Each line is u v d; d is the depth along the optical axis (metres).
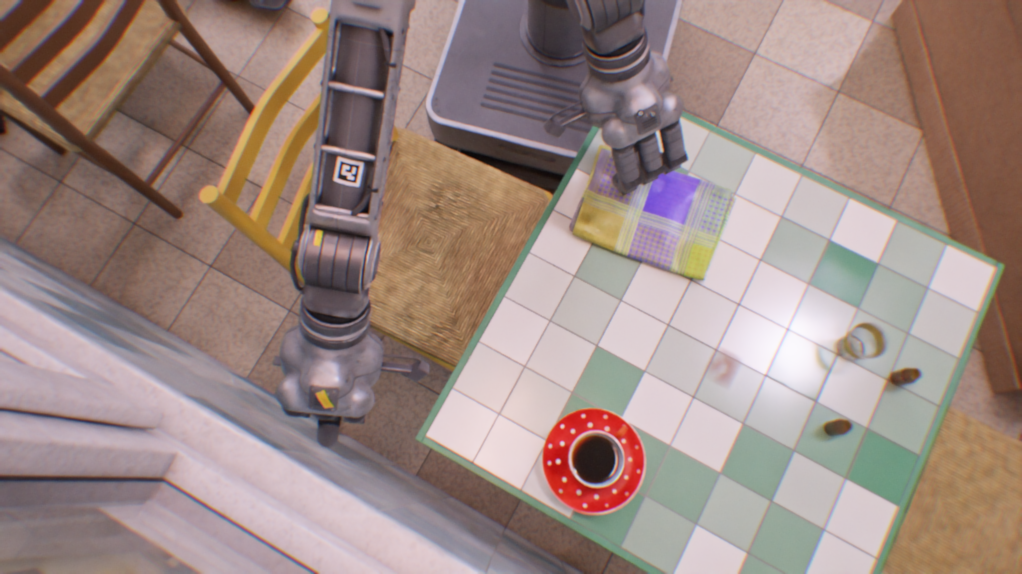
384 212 1.621
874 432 1.200
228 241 2.084
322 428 1.120
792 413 1.210
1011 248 1.823
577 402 1.221
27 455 0.552
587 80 1.049
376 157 0.806
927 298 1.252
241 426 1.008
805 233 1.285
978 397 1.936
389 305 1.567
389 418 1.953
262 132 1.277
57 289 1.455
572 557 1.859
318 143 0.800
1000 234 1.857
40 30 1.755
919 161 2.101
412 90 2.188
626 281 1.270
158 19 1.748
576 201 1.308
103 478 0.660
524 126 1.844
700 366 1.232
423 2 2.261
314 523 0.803
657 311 1.256
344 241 0.848
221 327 2.023
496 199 1.621
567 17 1.713
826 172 2.098
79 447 0.609
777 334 1.242
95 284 2.061
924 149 2.109
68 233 2.100
